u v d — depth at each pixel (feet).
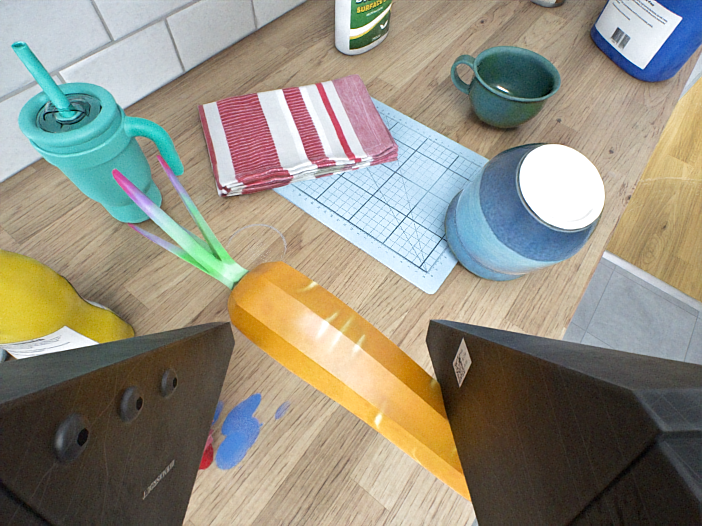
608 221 1.487
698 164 5.967
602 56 2.043
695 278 4.920
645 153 1.688
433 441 0.362
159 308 1.215
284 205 1.443
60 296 0.831
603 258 4.998
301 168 1.446
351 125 1.620
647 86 1.932
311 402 1.100
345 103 1.668
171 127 1.614
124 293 1.234
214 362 0.362
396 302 1.269
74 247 1.307
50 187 1.427
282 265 0.402
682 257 5.072
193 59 1.778
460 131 1.695
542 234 0.997
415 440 0.363
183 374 0.286
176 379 0.262
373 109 1.627
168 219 0.396
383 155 1.512
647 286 4.823
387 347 0.387
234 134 1.540
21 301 0.748
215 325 0.378
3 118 1.314
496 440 0.258
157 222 0.394
